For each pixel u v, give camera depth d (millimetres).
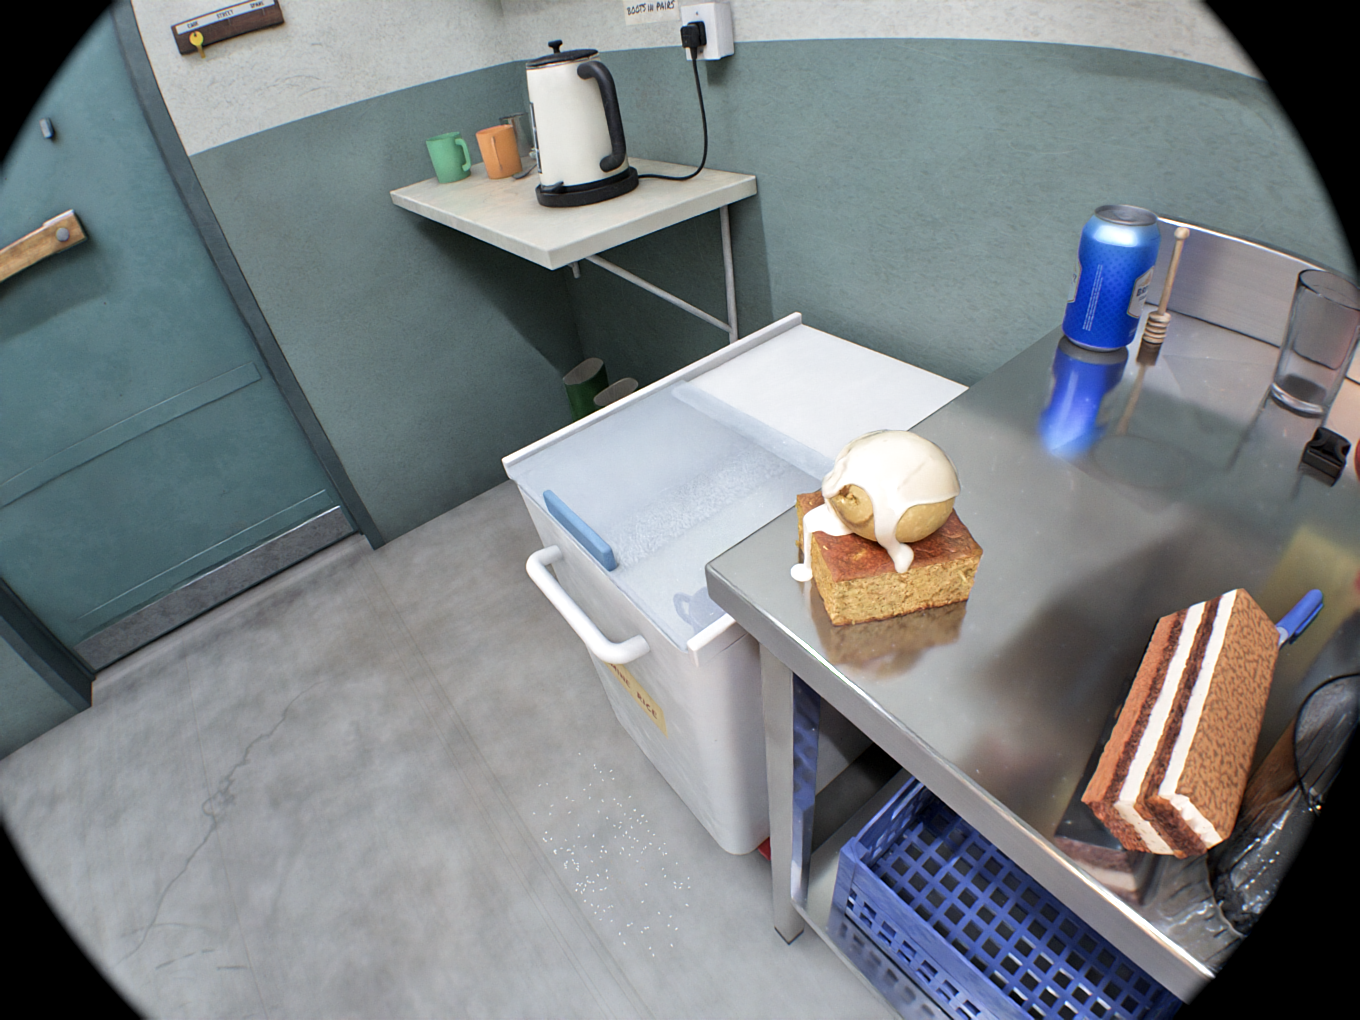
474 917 1042
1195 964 209
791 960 930
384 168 1408
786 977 912
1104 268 510
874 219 885
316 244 1397
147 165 1205
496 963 980
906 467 331
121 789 1307
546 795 1203
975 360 861
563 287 1826
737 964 937
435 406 1759
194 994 953
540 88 945
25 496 1317
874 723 339
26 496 1319
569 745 1279
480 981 960
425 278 1584
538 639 1502
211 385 1486
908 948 753
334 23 1207
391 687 1453
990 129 687
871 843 759
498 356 1804
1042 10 573
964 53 664
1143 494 416
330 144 1318
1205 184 534
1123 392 507
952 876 815
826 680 362
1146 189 584
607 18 1119
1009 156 686
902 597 365
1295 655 303
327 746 1348
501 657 1477
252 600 1752
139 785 1313
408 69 1336
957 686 333
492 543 1793
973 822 303
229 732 1406
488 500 1950
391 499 1807
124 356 1341
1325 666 292
